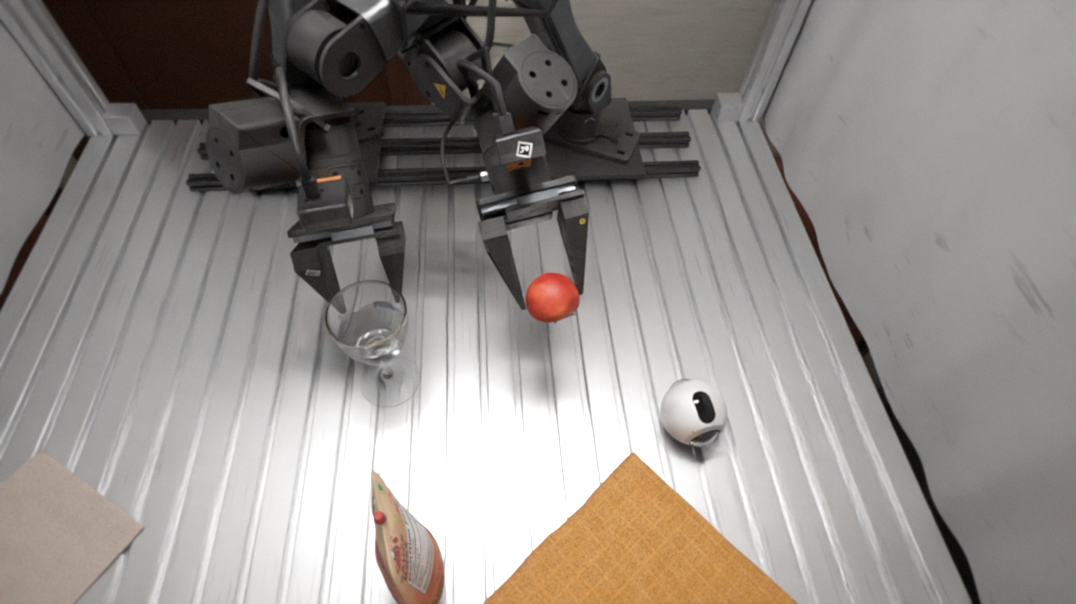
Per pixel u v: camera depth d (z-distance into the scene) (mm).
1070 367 527
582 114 920
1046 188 539
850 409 751
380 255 602
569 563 625
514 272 606
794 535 671
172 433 705
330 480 679
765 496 685
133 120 975
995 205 594
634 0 1509
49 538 632
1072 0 506
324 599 621
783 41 944
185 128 1005
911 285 716
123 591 610
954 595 634
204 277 836
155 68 1642
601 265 869
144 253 853
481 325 818
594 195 949
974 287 620
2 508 647
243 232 881
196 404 726
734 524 666
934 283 679
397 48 557
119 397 728
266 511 658
